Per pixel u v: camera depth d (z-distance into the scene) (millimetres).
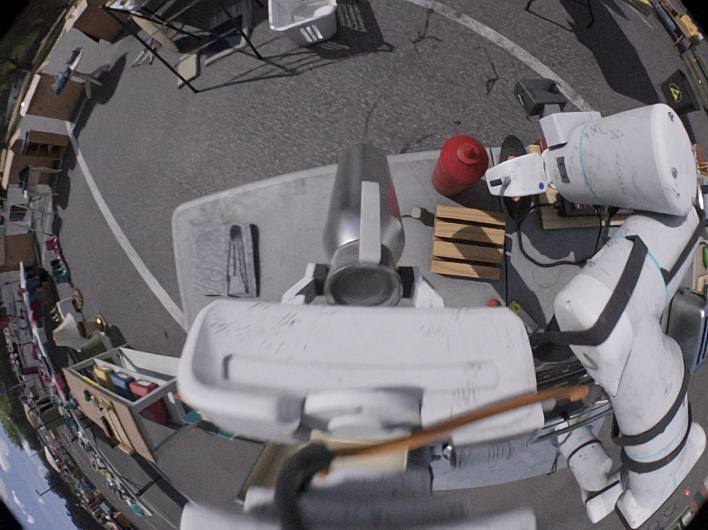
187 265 728
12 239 1957
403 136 1269
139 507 1641
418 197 587
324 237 206
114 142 1705
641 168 115
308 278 186
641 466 99
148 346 1800
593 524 1155
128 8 753
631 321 130
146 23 953
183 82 1458
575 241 520
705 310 248
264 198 656
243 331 141
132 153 1649
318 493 76
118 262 1787
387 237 188
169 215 1599
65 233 2076
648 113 89
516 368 123
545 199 514
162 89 1536
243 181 1459
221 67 1415
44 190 2326
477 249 531
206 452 1835
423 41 1168
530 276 555
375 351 135
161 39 1254
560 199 485
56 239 2110
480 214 522
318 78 1310
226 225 645
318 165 1367
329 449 83
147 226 1659
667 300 119
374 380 125
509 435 107
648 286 126
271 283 677
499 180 313
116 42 1693
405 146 1274
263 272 678
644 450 103
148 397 1018
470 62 1137
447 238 574
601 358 147
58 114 1698
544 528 1307
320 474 80
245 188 664
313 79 1316
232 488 1857
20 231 3175
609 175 162
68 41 2548
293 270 661
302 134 1365
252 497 70
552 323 235
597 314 149
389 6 1162
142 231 1677
